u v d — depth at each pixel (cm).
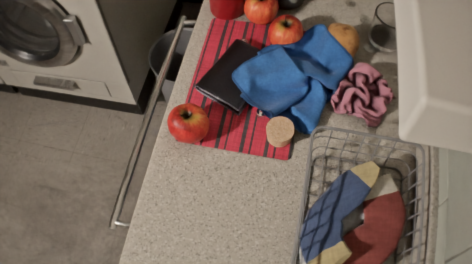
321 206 67.5
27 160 178.5
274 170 74.6
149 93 189.1
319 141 76.8
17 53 148.1
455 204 53.4
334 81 78.9
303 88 80.4
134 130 183.2
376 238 62.9
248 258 67.4
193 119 72.7
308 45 85.2
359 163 74.4
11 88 190.6
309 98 80.2
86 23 129.8
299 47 84.7
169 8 190.4
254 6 85.6
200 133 73.5
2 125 188.2
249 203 71.9
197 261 67.5
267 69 81.0
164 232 70.1
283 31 81.4
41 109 191.1
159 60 167.2
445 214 56.5
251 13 86.7
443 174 60.9
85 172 174.6
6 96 196.4
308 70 78.6
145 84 181.7
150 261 67.8
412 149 75.1
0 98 196.1
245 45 85.1
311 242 64.0
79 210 166.5
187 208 72.0
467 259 44.4
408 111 9.5
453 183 55.8
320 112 77.3
